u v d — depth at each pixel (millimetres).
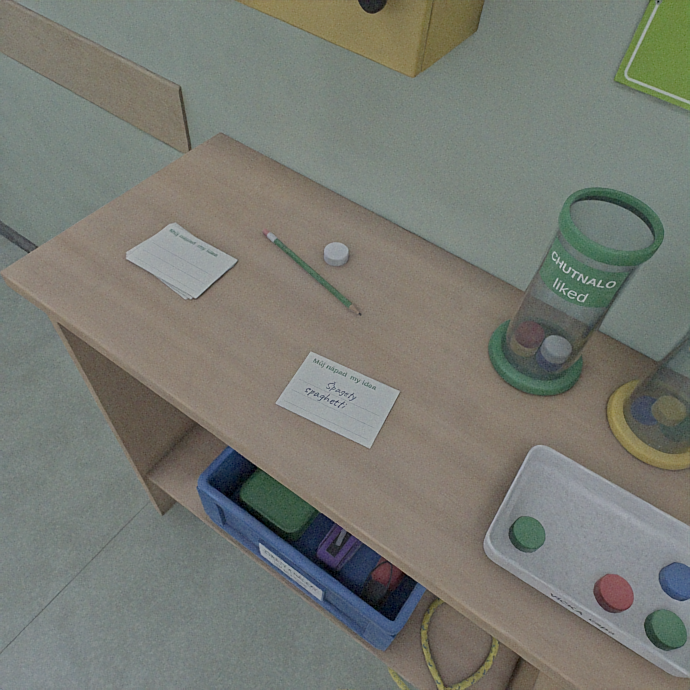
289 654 1163
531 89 540
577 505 542
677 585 494
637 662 471
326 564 1012
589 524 532
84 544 1255
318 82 680
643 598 497
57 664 1121
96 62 898
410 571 507
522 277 694
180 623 1180
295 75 693
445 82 586
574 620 486
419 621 1016
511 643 479
